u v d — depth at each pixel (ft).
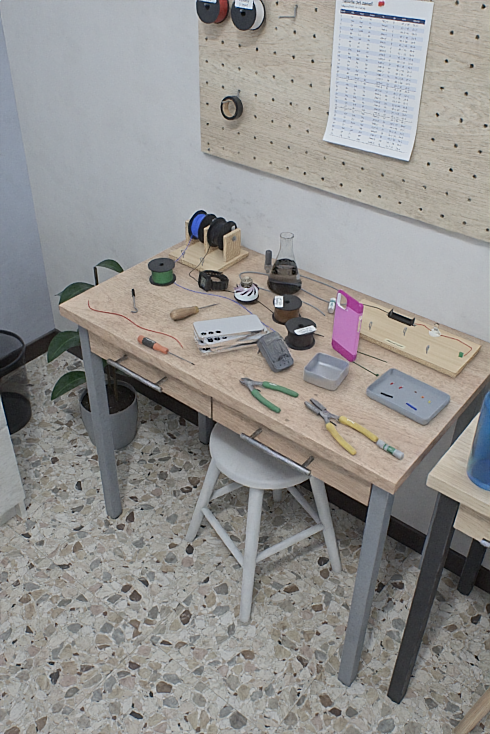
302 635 5.998
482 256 4.896
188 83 5.841
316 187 5.409
